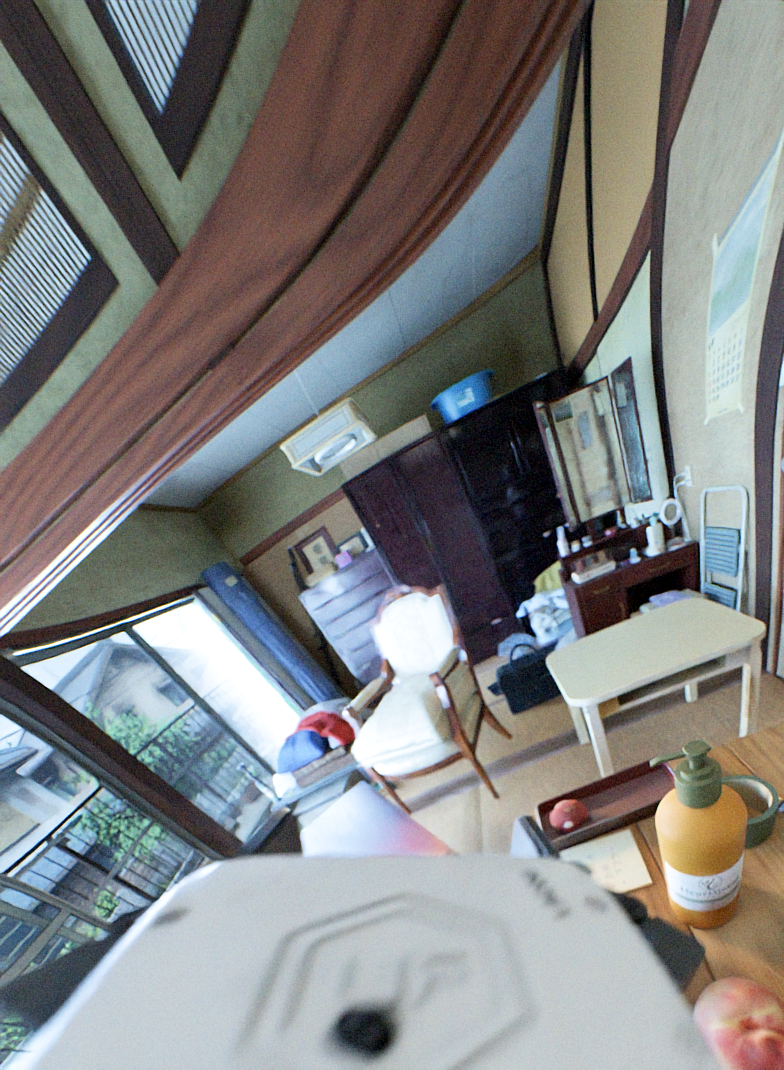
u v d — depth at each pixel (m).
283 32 0.634
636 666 1.211
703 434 1.337
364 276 0.742
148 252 0.710
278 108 0.645
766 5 0.831
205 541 2.578
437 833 1.916
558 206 1.643
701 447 1.393
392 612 1.750
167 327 0.751
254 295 0.734
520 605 3.175
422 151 0.671
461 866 0.082
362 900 0.065
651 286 1.221
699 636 1.194
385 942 0.057
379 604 3.112
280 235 0.698
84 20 0.634
